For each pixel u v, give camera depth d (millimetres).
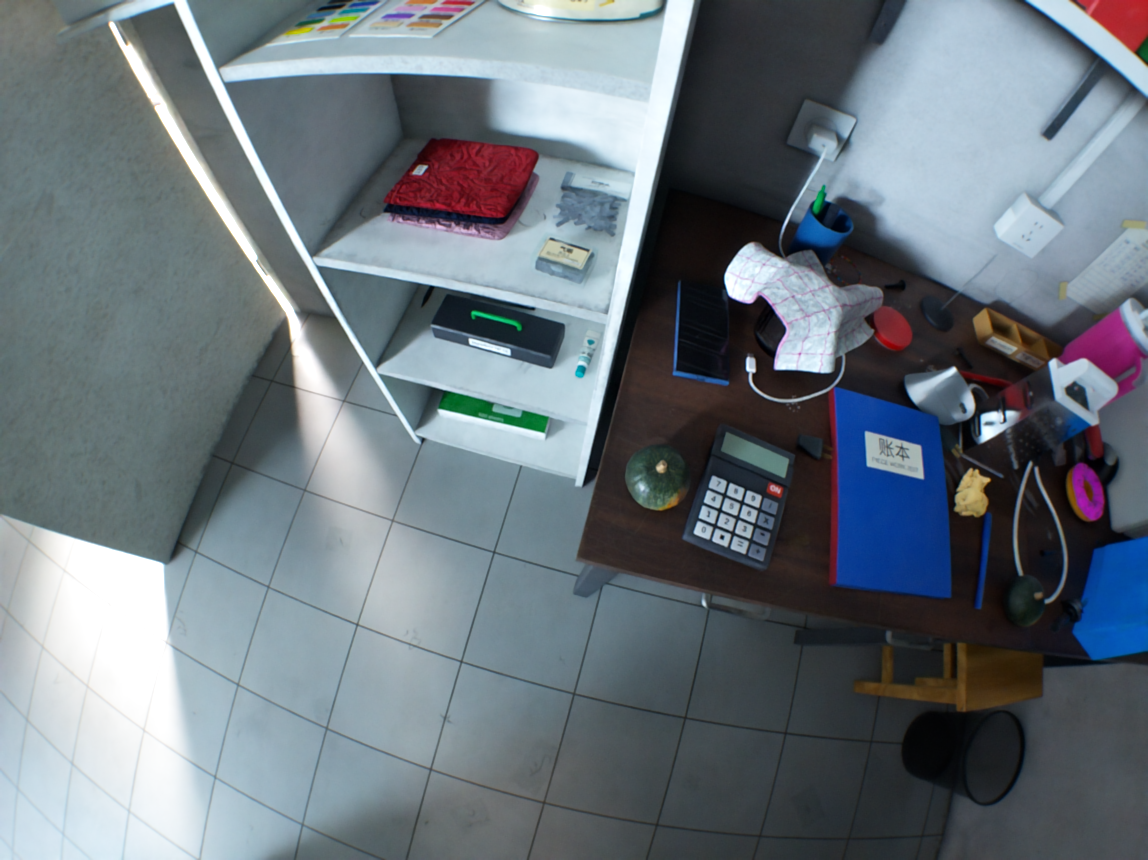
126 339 844
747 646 1180
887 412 581
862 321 648
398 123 711
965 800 949
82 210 614
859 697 1131
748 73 526
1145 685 554
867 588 506
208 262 1041
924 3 343
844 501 530
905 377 615
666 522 526
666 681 1140
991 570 521
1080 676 751
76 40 418
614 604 1207
